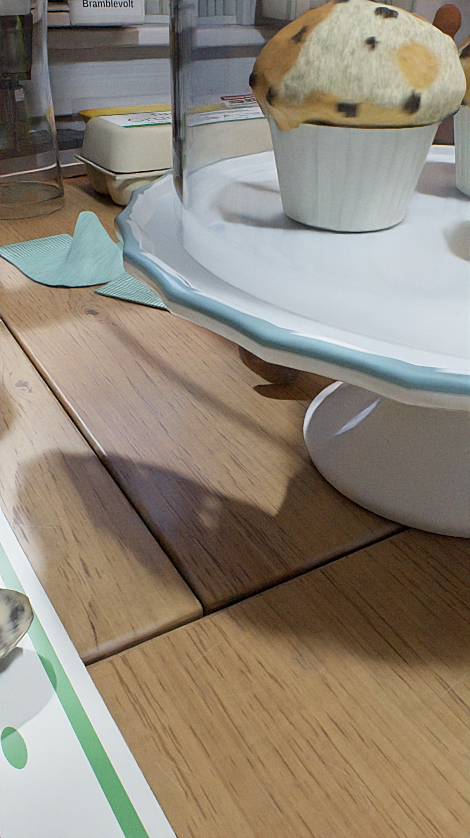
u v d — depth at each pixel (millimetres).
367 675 214
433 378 152
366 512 280
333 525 273
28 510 277
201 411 343
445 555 260
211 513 278
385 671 215
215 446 317
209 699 206
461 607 238
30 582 237
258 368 360
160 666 215
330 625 230
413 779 186
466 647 224
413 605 238
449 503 267
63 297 461
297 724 199
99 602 237
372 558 258
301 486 294
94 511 277
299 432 329
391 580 248
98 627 227
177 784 183
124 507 280
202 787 183
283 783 184
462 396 153
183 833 172
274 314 189
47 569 249
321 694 208
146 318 435
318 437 306
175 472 300
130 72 1006
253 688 209
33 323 426
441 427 280
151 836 167
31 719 193
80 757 184
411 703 206
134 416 338
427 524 266
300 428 332
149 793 176
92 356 390
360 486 280
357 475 283
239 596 243
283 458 311
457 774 187
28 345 400
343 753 192
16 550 250
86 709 196
